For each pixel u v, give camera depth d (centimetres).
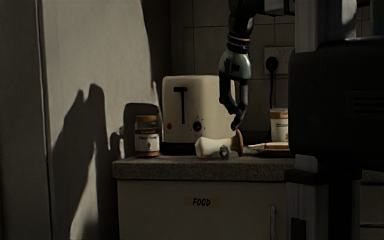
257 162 151.4
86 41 154.2
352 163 94.8
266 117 207.7
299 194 103.4
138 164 157.1
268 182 152.2
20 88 136.1
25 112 136.7
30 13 132.9
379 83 87.6
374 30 111.8
